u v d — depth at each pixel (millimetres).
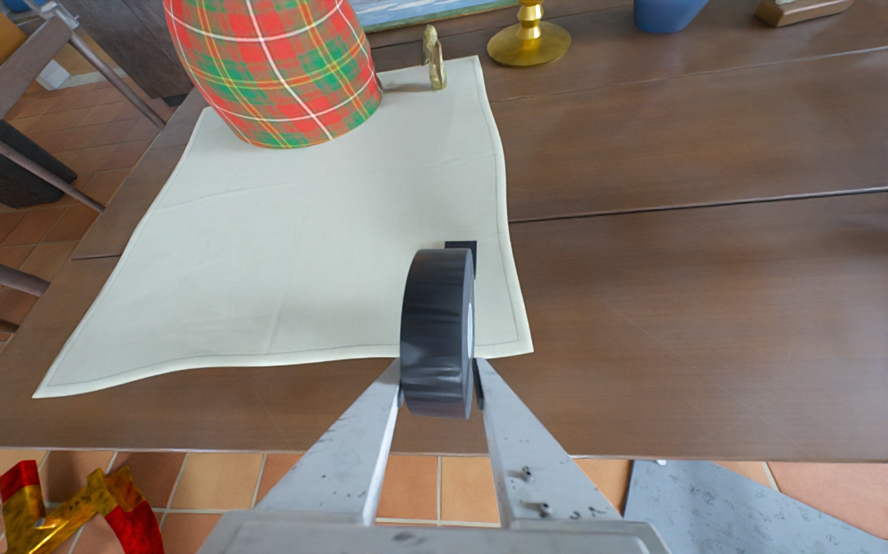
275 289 244
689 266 203
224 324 234
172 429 201
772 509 668
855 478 681
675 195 232
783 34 307
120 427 207
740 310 185
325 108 302
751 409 160
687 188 233
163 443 197
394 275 234
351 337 213
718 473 710
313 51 268
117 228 312
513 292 212
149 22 1592
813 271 190
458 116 319
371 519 81
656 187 238
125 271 279
